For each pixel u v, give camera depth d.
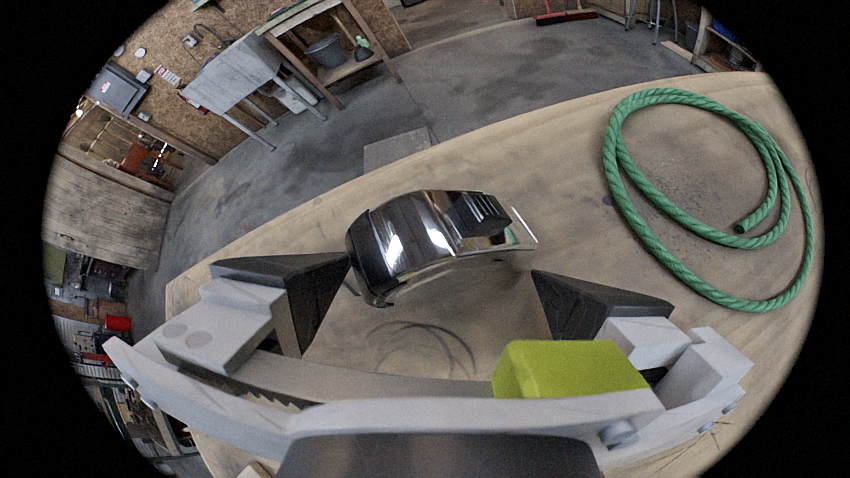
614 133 0.128
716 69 0.719
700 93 0.126
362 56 1.294
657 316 0.059
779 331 0.063
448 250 0.085
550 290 0.097
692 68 0.881
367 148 0.638
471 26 1.609
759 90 0.097
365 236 0.098
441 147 0.181
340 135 1.489
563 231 0.134
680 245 0.109
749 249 0.090
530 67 1.226
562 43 1.238
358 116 1.507
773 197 0.082
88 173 1.190
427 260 0.085
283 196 1.462
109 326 1.674
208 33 0.917
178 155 2.800
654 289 0.108
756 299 0.080
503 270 0.138
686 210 0.113
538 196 0.146
